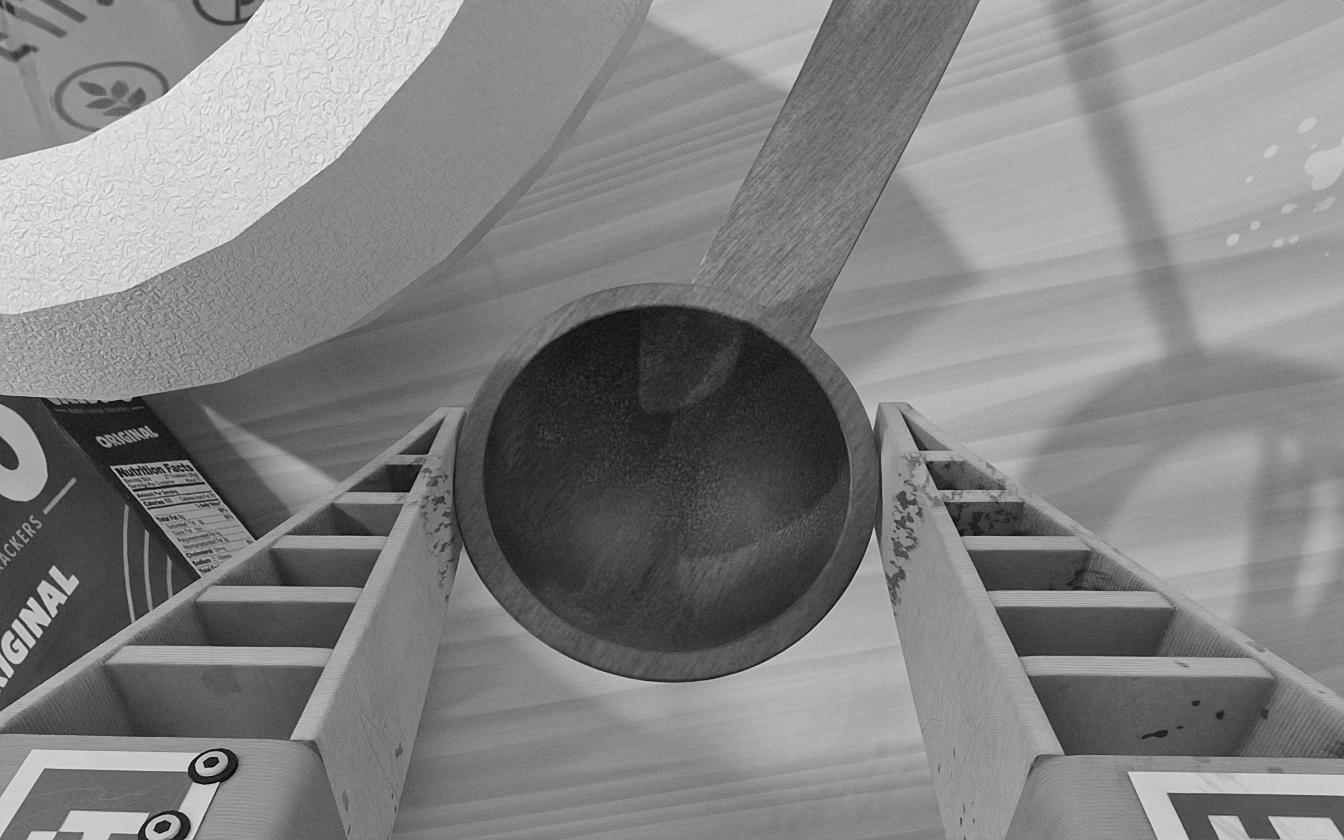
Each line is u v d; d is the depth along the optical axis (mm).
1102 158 333
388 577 109
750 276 145
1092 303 344
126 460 389
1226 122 324
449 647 427
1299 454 341
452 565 140
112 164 86
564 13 82
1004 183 341
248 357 99
